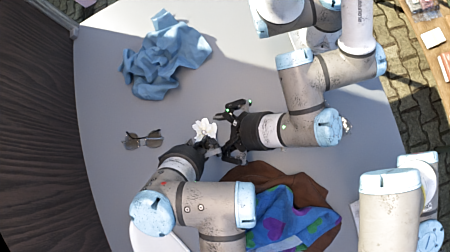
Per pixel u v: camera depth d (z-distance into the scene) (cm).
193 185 31.3
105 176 64.1
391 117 62.2
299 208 58.2
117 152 65.2
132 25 72.8
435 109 150.4
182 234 59.9
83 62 71.9
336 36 59.6
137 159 64.5
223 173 62.5
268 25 48.7
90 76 70.6
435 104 150.8
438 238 35.9
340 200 59.3
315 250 56.8
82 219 53.8
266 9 44.1
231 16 70.5
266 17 45.4
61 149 56.1
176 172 36.0
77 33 73.9
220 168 62.8
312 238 57.1
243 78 66.8
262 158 62.6
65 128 60.7
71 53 72.0
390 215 22.5
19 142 39.9
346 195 59.4
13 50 42.4
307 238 56.7
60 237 42.1
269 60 67.2
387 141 61.2
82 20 184.6
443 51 130.0
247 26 69.6
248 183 32.1
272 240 54.6
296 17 45.6
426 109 150.7
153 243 58.7
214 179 62.3
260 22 48.5
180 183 31.8
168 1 73.3
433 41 129.5
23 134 42.1
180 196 29.8
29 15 49.8
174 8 72.6
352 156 61.2
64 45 68.2
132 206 27.4
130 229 58.4
